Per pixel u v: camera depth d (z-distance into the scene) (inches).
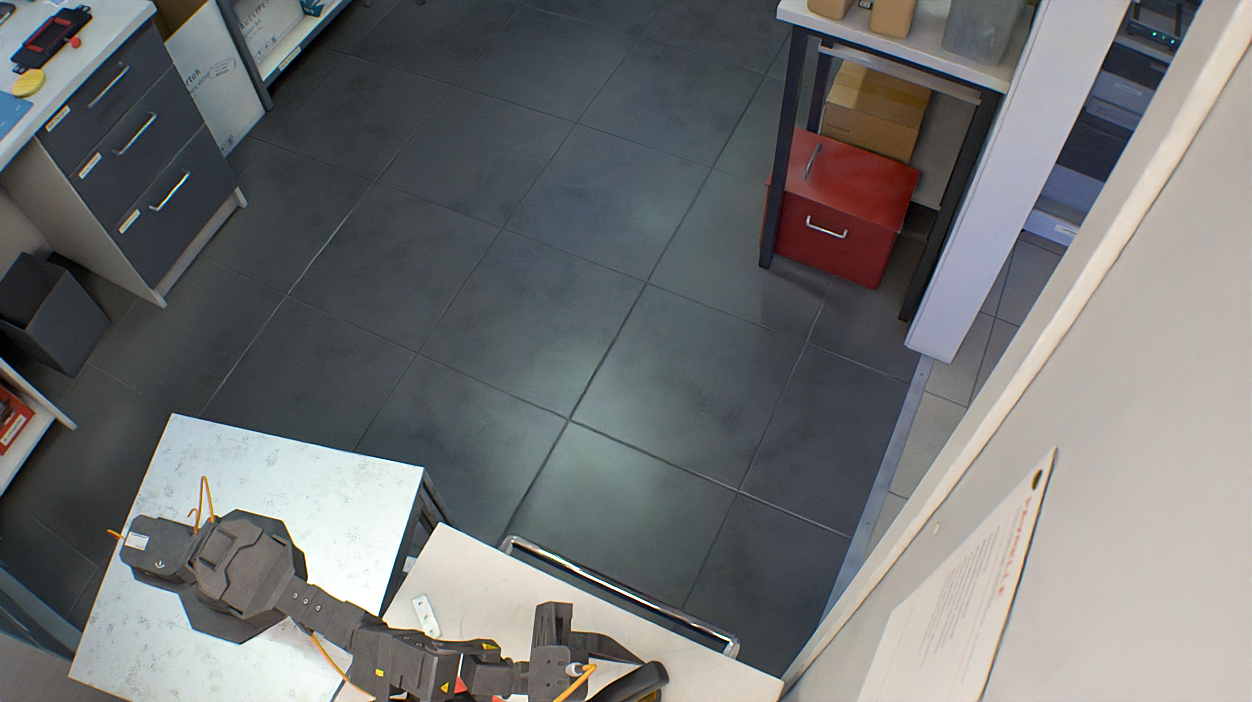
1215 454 7.44
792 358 89.97
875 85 92.18
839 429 85.89
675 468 84.53
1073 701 8.49
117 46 73.90
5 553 81.39
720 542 80.76
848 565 79.05
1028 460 15.53
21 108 69.14
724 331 91.79
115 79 74.75
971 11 62.44
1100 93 79.52
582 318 93.14
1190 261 10.12
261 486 54.30
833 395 87.74
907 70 80.06
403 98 110.67
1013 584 12.73
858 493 82.55
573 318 93.18
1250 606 5.70
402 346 92.22
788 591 78.22
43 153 72.94
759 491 83.07
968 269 76.42
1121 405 11.09
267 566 37.30
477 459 85.64
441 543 46.34
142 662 48.64
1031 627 11.17
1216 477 7.23
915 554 25.12
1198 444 7.95
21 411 83.22
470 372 90.41
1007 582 13.12
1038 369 17.38
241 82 104.26
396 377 90.41
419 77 112.52
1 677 49.99
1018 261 95.11
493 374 90.21
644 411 87.60
